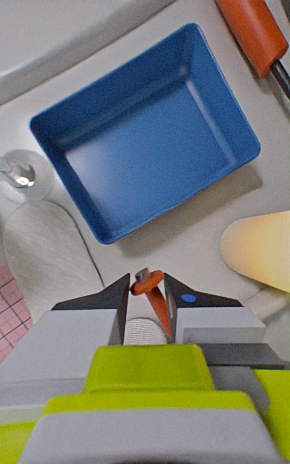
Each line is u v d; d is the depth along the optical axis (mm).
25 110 173
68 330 62
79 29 174
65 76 174
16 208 171
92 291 174
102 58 175
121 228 175
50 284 170
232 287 182
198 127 176
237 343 65
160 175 175
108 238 164
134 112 174
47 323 66
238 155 170
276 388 52
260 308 146
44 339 59
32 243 171
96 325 64
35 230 171
